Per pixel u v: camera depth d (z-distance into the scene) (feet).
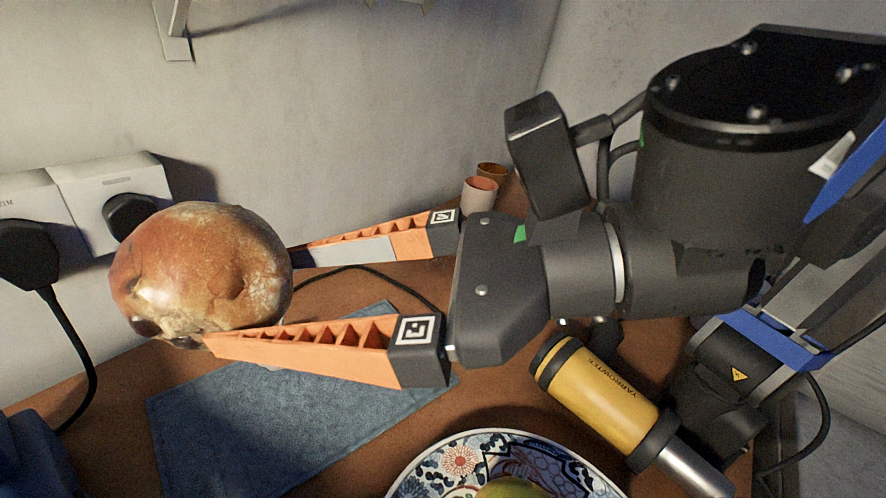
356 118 1.966
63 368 1.412
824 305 1.169
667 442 1.225
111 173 1.141
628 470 1.375
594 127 0.503
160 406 1.334
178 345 0.678
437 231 0.789
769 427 1.662
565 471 1.191
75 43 1.053
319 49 1.630
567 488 1.157
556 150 0.458
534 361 1.537
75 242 1.145
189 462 1.198
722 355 1.324
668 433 1.236
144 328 0.636
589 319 2.043
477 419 1.466
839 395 1.548
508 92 3.098
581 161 3.473
